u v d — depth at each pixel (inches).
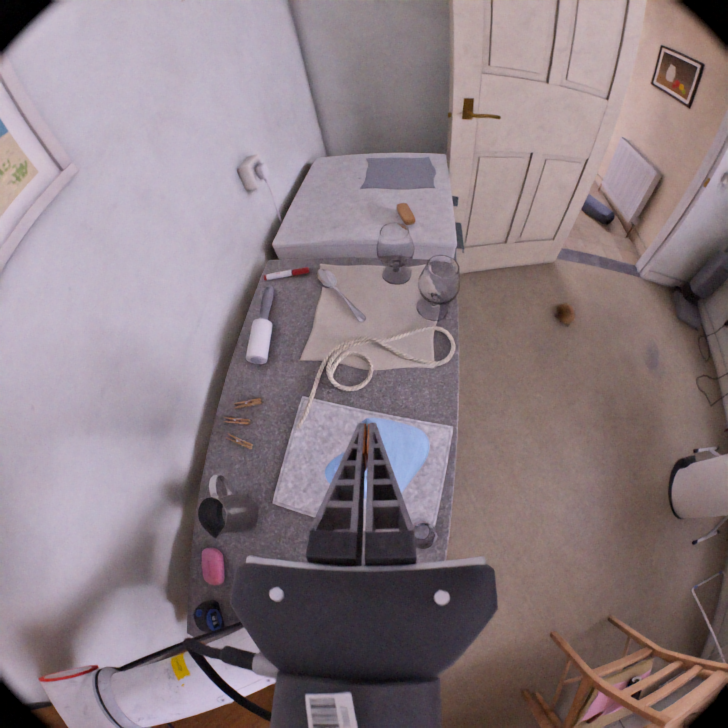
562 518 43.27
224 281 27.70
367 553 3.90
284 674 2.13
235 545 19.88
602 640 28.59
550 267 66.70
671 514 36.46
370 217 32.58
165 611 16.48
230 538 20.15
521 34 17.55
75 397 12.08
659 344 53.32
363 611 3.02
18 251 6.77
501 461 49.98
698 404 44.43
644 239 61.48
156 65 10.09
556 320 60.22
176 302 21.22
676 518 35.55
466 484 49.27
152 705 4.14
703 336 51.09
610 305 59.94
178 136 16.16
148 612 14.47
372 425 6.83
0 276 5.95
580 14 10.82
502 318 62.12
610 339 56.27
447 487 20.24
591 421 49.78
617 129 57.07
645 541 36.11
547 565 40.00
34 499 7.93
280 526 20.34
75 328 11.86
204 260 24.00
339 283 29.18
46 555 7.49
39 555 6.96
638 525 38.22
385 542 4.01
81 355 12.50
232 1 11.69
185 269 21.67
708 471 28.70
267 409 24.55
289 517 20.59
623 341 55.50
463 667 33.40
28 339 8.47
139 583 14.72
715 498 24.18
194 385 24.55
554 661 29.57
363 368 24.97
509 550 42.81
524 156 38.38
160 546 18.29
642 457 44.01
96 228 11.95
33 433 8.72
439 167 36.41
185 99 14.89
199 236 22.60
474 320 62.75
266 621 2.86
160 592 16.71
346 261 30.39
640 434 46.12
